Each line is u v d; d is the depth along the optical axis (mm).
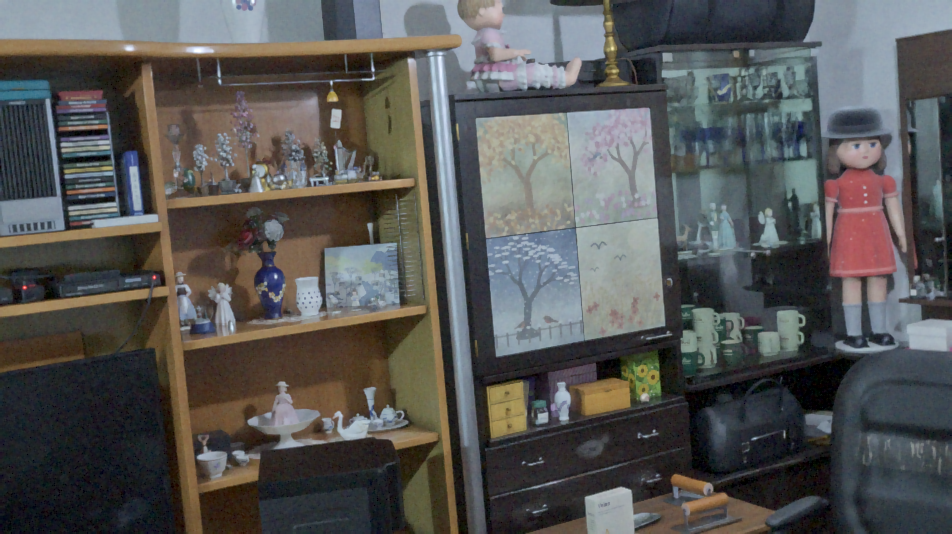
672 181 3751
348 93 3547
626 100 3643
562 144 3532
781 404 4049
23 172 2718
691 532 3266
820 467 4147
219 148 3346
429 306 3334
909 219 4153
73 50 2642
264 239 3225
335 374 3558
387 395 3652
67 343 3133
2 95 2692
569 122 3542
